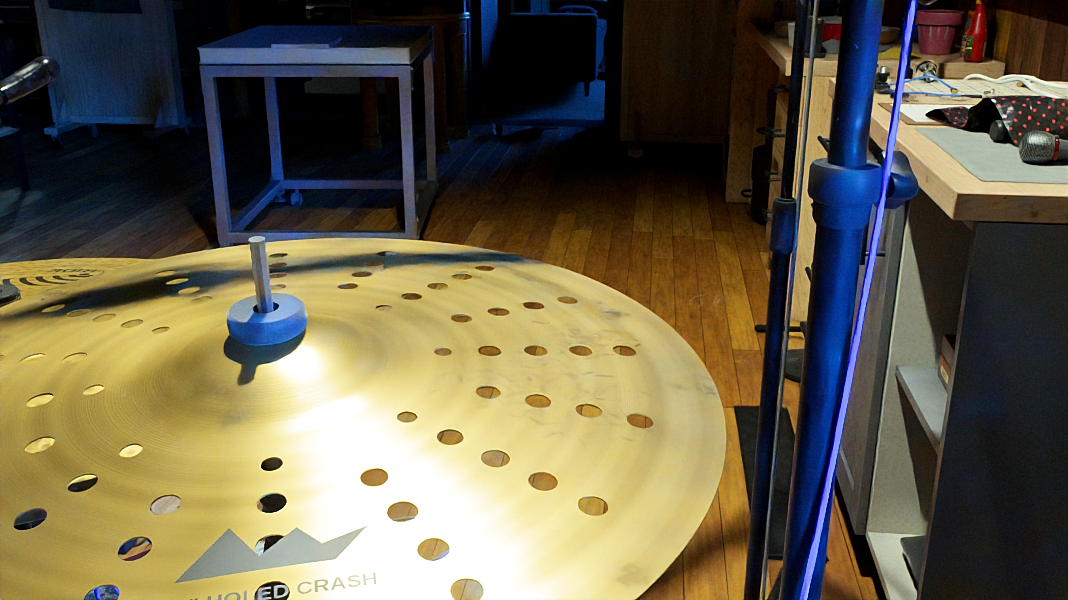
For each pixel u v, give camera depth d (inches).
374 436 18.18
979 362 55.38
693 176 204.27
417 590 15.09
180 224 170.81
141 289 24.90
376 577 15.26
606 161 217.43
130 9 219.49
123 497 16.73
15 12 236.08
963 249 67.51
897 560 71.89
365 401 19.12
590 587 15.41
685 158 220.45
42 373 20.65
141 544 81.84
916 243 67.75
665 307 133.35
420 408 19.05
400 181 181.67
